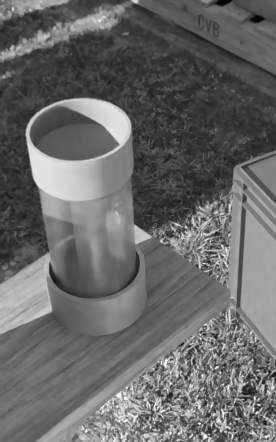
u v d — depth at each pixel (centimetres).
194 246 216.5
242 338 197.8
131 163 82.9
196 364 192.4
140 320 96.6
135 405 185.5
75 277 101.1
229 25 264.9
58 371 92.1
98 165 78.6
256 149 242.2
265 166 172.0
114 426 183.2
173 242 216.4
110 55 272.9
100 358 93.2
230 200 226.7
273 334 187.9
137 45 275.8
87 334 95.2
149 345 94.2
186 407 185.2
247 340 197.3
